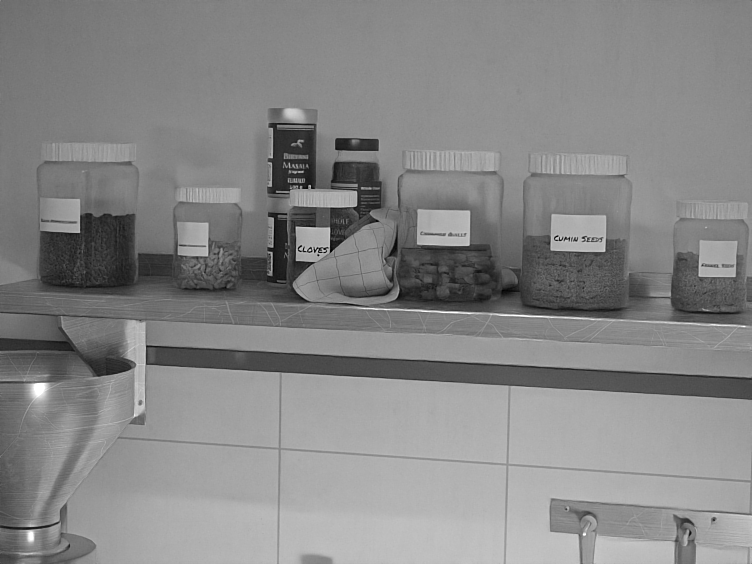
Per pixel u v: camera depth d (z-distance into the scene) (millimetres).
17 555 1982
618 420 2055
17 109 2225
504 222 2076
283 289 2030
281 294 1969
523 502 2093
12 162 2234
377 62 2099
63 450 1928
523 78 2055
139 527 2226
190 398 2192
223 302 1893
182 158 2174
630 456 2055
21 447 1905
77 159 1980
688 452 2037
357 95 2109
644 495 2055
